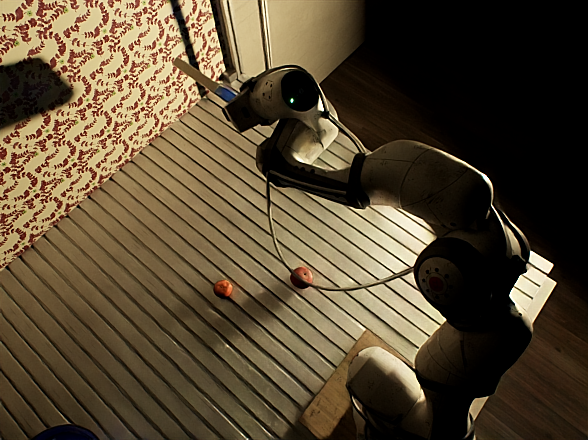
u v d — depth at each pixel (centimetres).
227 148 149.7
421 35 283.2
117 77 125.0
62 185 132.2
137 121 141.4
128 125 139.3
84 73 115.7
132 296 127.2
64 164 128.2
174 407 113.0
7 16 92.9
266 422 110.4
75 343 121.8
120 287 129.9
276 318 123.5
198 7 133.6
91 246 135.1
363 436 105.9
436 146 243.3
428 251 58.3
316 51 242.3
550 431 177.4
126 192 144.9
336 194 69.8
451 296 56.1
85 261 132.9
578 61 266.9
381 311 121.8
